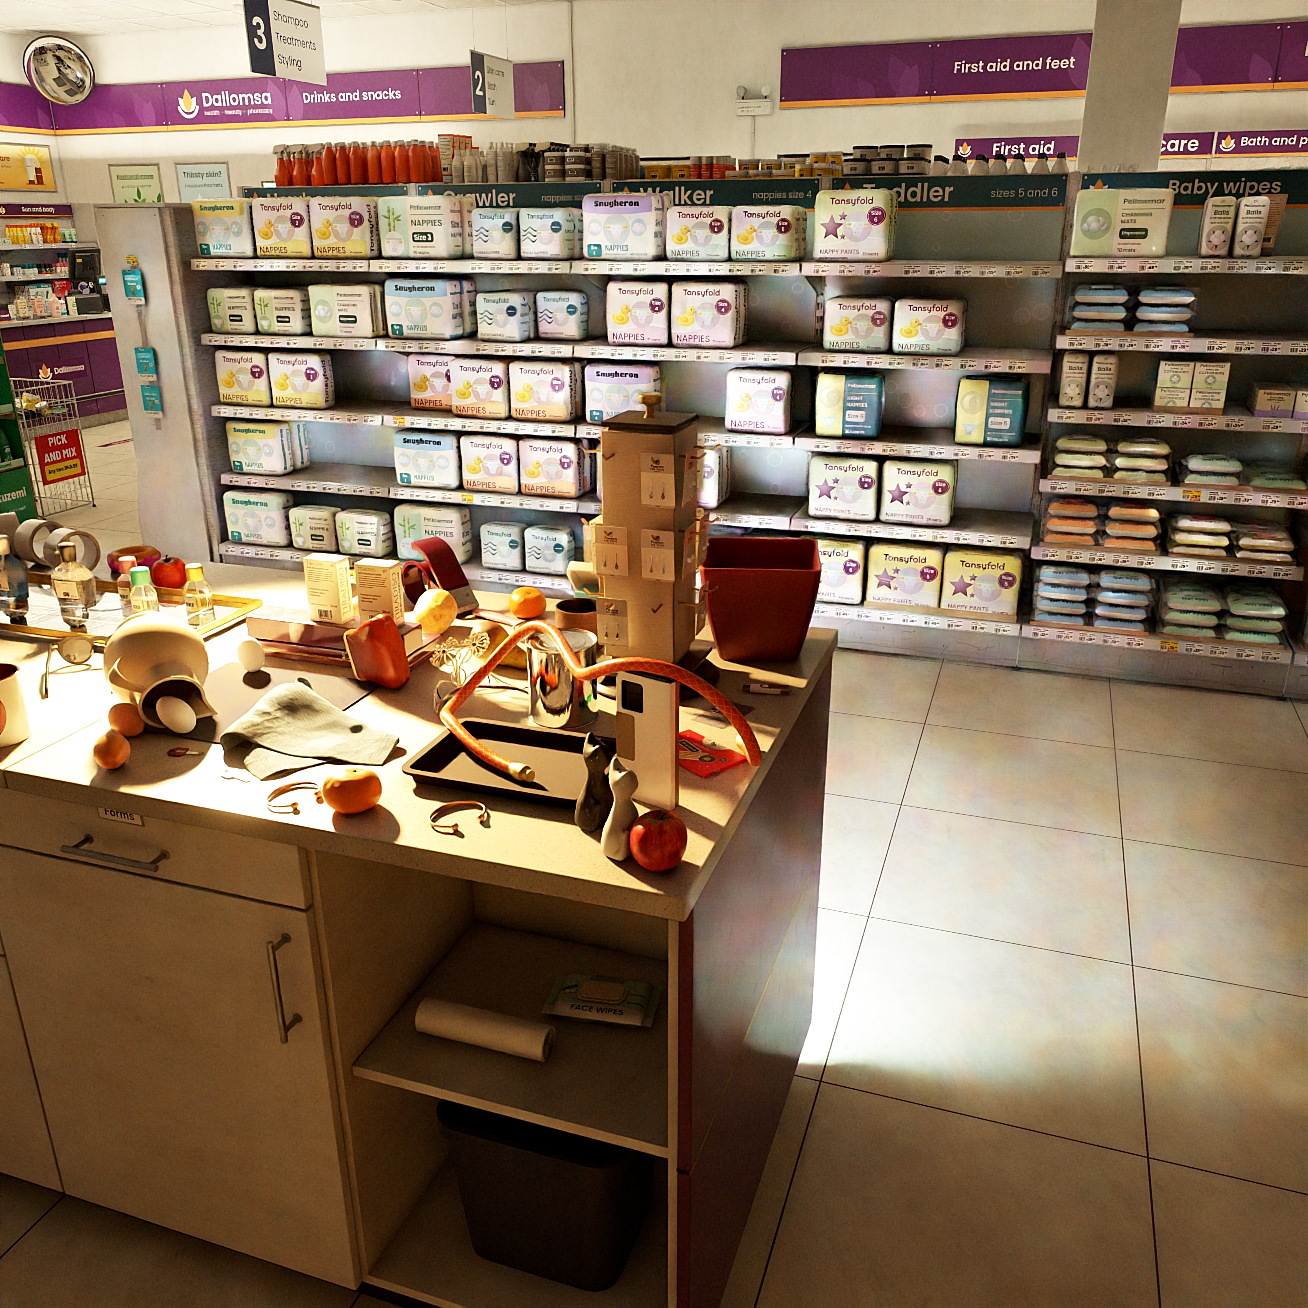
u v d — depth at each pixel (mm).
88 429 9411
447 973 1774
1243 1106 2172
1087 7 8219
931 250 4293
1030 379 4332
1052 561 4534
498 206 4794
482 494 4840
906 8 8600
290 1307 1780
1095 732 3756
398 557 5079
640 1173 1696
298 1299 1793
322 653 1841
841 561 4354
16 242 10842
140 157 11219
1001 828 3168
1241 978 2537
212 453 5330
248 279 5289
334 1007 1525
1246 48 7976
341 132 10435
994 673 4249
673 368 4781
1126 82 6517
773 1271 1836
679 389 4803
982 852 3048
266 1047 1569
